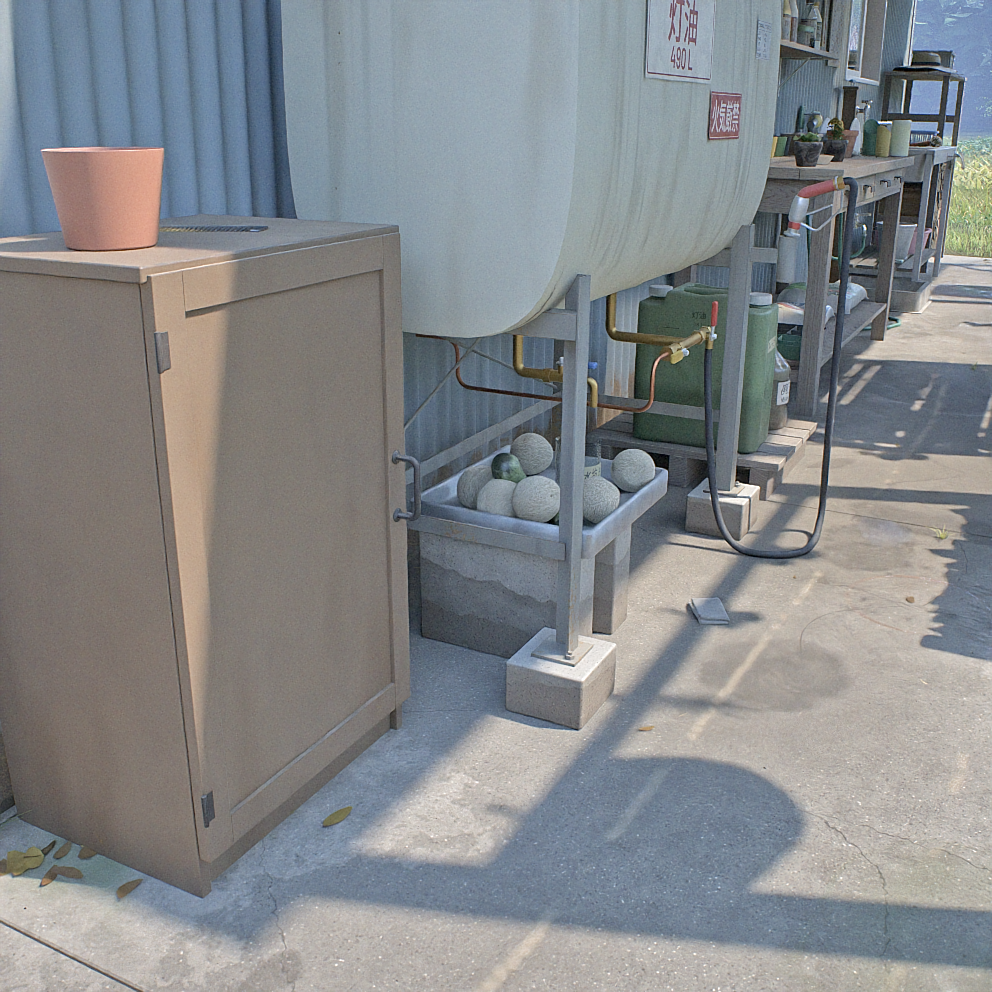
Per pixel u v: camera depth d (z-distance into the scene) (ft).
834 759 5.559
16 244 4.229
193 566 4.062
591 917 4.449
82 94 4.753
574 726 5.809
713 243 7.425
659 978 4.128
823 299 11.415
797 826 5.029
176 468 3.897
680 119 6.007
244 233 4.595
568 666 5.845
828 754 5.603
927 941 4.309
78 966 4.139
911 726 5.861
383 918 4.432
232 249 4.065
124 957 4.192
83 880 4.614
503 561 6.365
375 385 5.010
